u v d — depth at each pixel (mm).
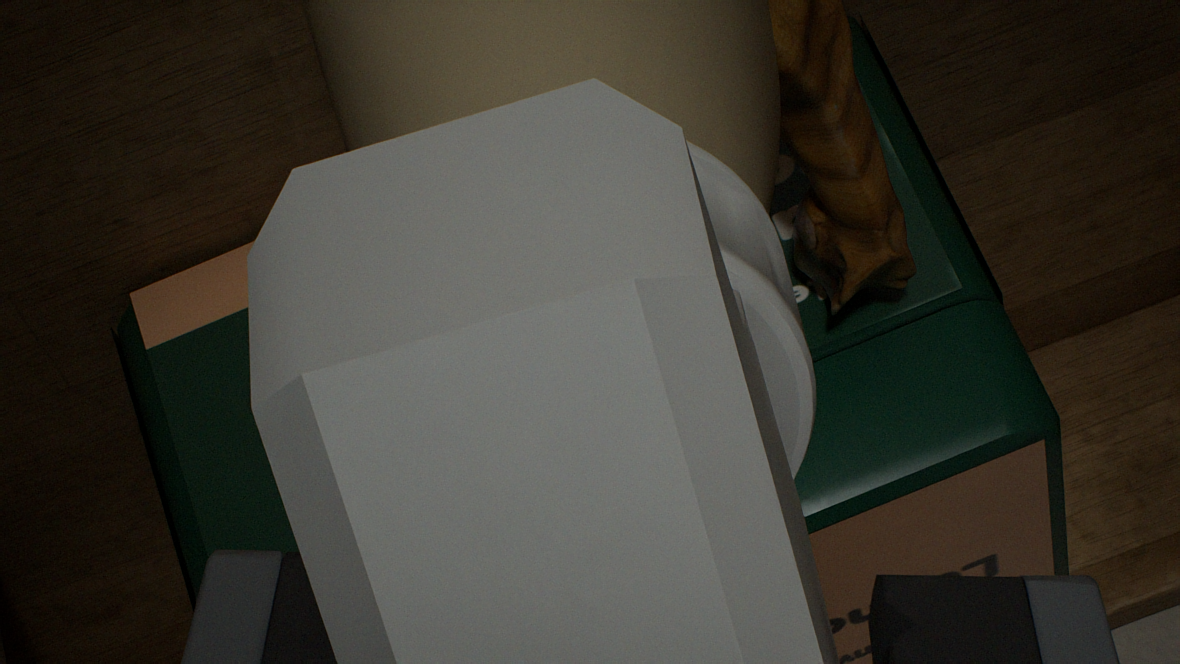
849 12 556
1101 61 603
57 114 502
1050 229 664
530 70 186
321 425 125
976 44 581
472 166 131
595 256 123
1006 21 577
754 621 128
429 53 190
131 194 531
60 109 501
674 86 189
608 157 128
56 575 655
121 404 597
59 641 685
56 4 476
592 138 130
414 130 190
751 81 205
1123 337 713
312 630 152
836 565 516
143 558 662
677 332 123
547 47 187
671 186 129
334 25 204
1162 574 680
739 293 165
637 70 187
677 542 125
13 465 605
